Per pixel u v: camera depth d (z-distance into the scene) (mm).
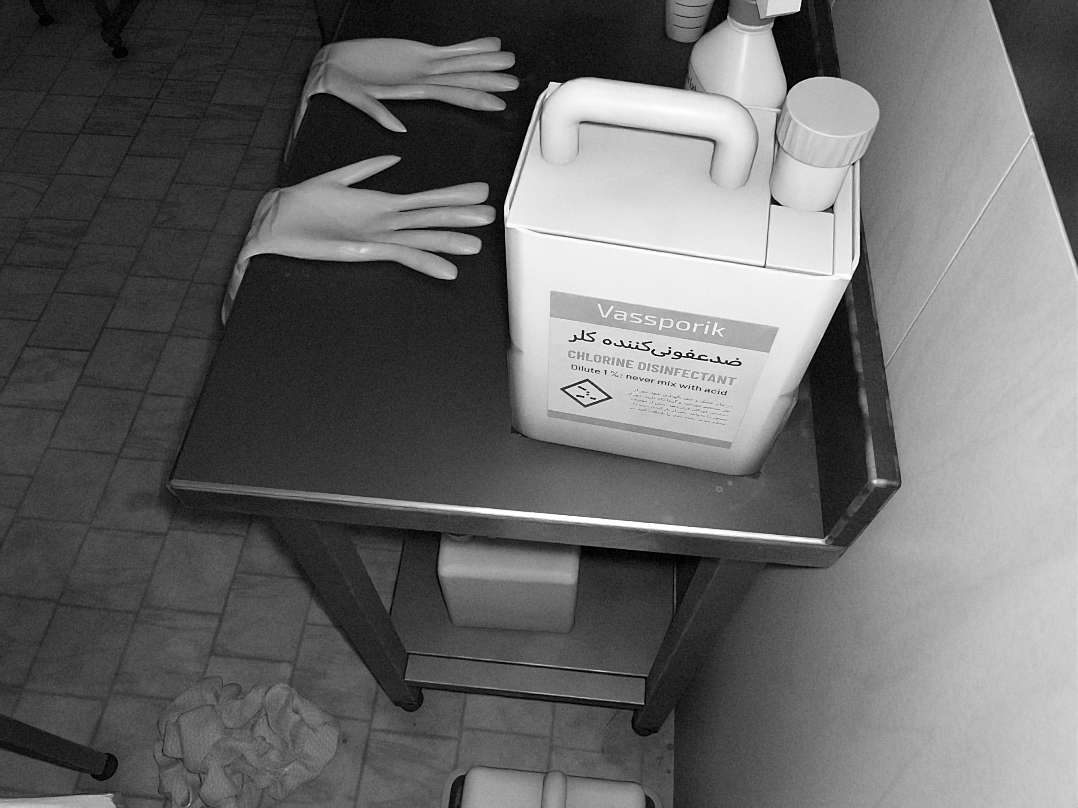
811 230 439
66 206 2004
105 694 1397
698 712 1151
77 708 1385
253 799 1312
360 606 915
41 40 2352
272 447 626
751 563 701
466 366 666
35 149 2111
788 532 590
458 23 908
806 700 660
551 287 471
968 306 436
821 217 444
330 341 679
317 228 731
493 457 622
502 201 764
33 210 1996
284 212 735
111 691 1400
